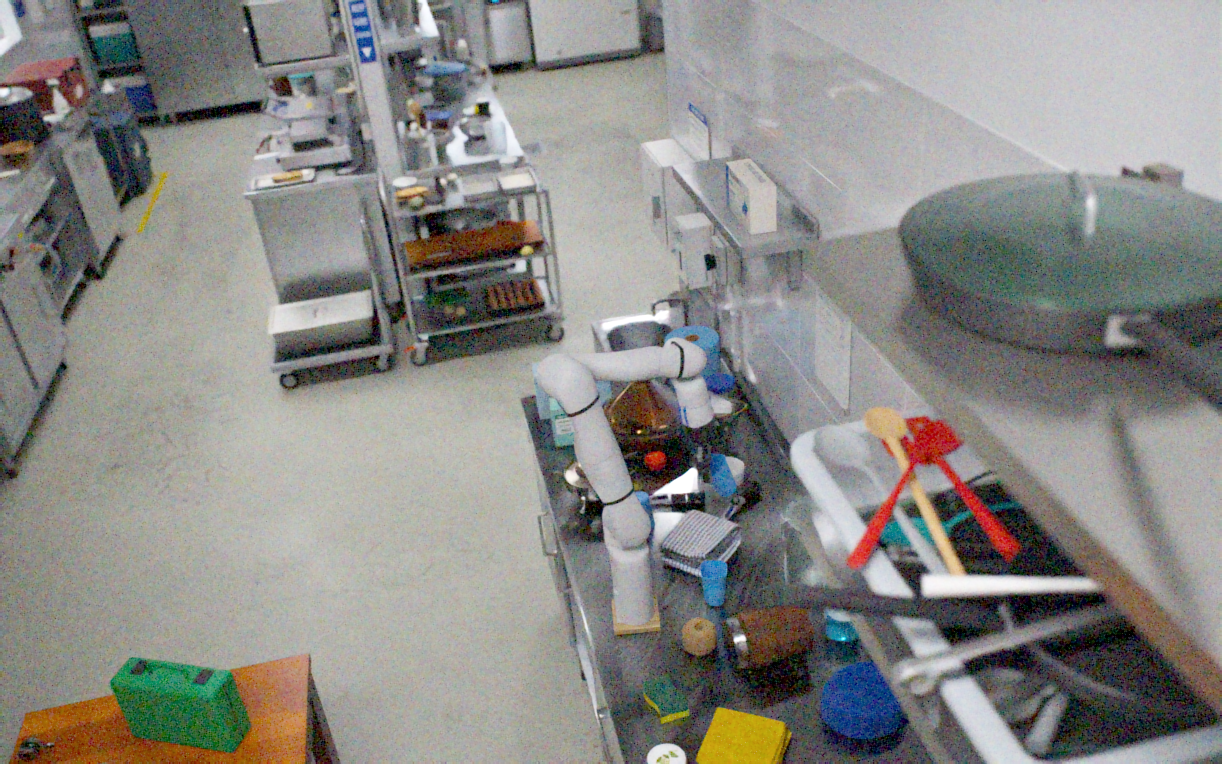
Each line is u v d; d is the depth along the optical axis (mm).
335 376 5586
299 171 5561
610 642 2513
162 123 10181
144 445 5167
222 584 4206
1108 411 934
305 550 4343
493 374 5448
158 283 6878
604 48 10581
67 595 4237
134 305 6613
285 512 4583
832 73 2271
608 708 2345
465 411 5162
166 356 5968
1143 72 1331
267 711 2574
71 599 4213
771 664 2362
